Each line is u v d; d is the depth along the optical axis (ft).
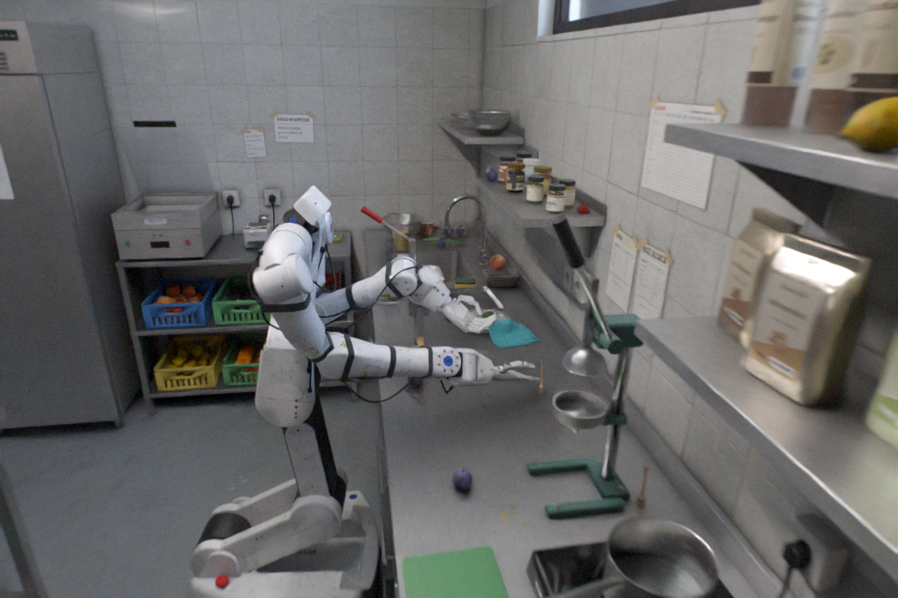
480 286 8.786
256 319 10.365
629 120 5.233
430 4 10.300
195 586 5.752
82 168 9.049
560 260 7.189
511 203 6.308
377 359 4.874
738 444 3.911
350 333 10.681
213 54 10.048
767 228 3.003
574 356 4.092
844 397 2.651
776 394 2.667
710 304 4.152
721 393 2.667
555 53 7.024
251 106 10.453
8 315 8.980
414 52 10.541
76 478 9.054
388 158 11.177
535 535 4.132
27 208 8.450
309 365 5.038
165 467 9.331
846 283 2.352
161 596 7.081
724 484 4.086
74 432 10.171
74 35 8.991
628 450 5.067
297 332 4.431
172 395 10.578
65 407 9.692
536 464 4.746
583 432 5.307
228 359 11.059
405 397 5.821
